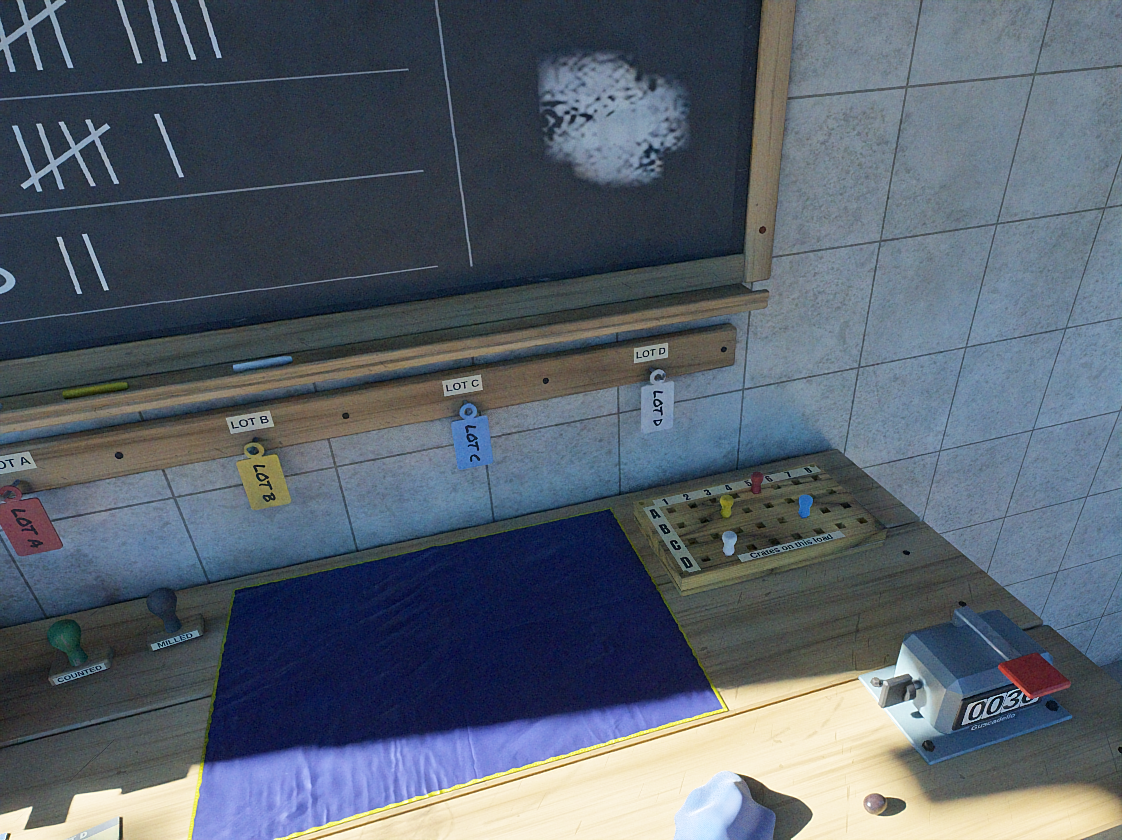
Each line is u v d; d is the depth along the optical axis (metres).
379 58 0.715
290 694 0.795
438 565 0.968
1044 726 0.708
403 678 0.806
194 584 0.970
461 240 0.824
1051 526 1.453
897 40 0.880
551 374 0.941
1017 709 0.702
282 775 0.709
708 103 0.828
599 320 0.841
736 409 1.085
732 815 0.611
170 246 0.744
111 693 0.813
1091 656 1.757
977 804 0.647
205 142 0.709
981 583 0.887
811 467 1.070
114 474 0.843
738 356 1.039
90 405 0.727
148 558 0.933
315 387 0.885
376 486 0.976
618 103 0.799
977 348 1.162
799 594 0.888
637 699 0.764
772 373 1.071
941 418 1.216
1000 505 1.374
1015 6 0.901
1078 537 1.498
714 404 1.068
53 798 0.703
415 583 0.942
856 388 1.131
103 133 0.682
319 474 0.943
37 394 0.768
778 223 0.954
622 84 0.790
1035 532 1.447
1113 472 1.424
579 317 0.876
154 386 0.741
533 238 0.846
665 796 0.670
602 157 0.824
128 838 0.664
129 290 0.753
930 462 1.261
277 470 0.869
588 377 0.958
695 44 0.793
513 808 0.668
